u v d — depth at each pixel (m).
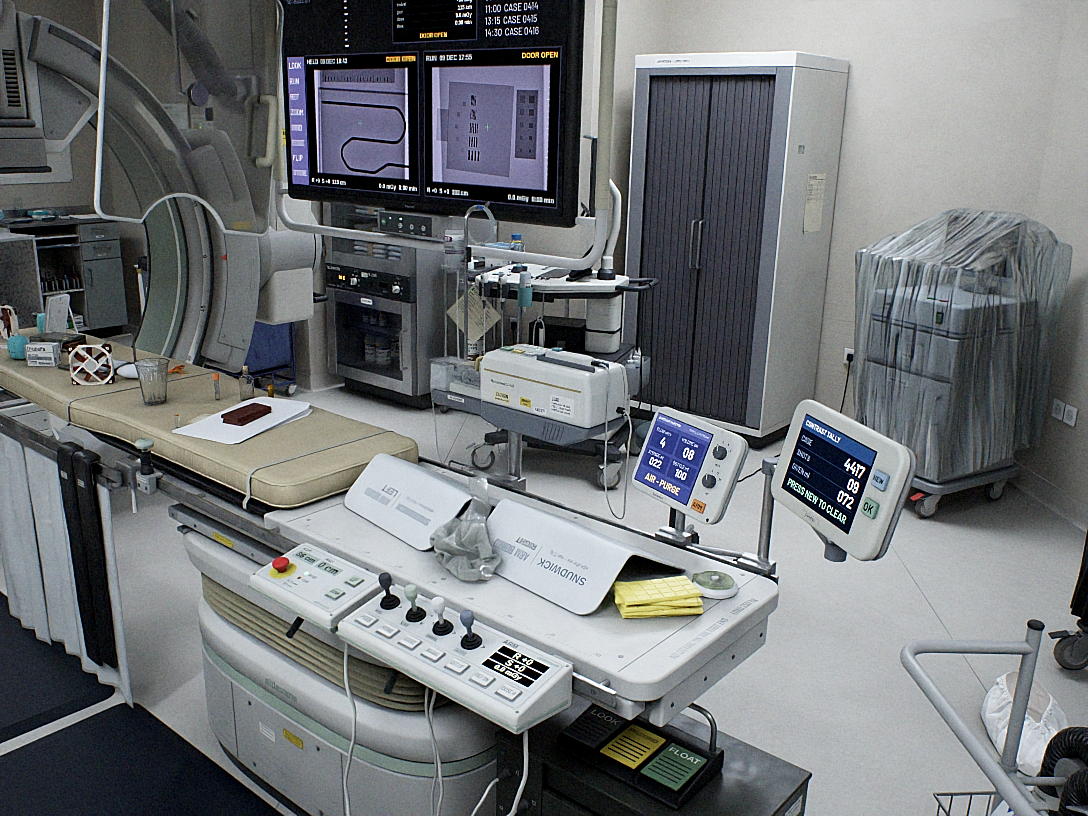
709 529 4.148
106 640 2.709
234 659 2.401
